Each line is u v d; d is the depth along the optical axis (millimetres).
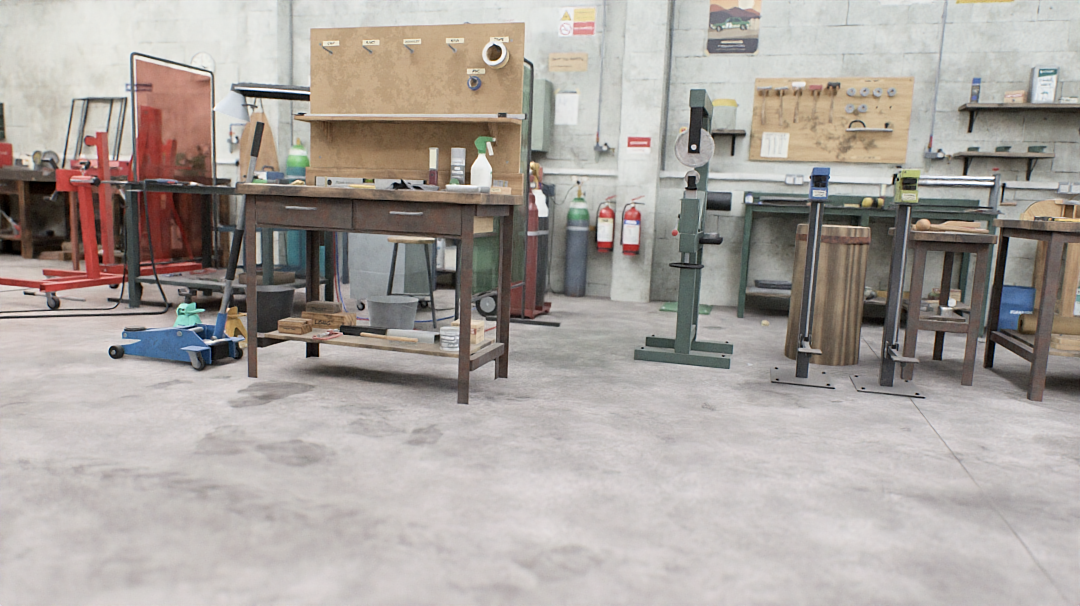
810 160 6230
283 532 1896
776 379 3754
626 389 3489
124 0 8046
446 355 3181
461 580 1695
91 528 1875
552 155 6885
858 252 4155
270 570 1705
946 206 5434
